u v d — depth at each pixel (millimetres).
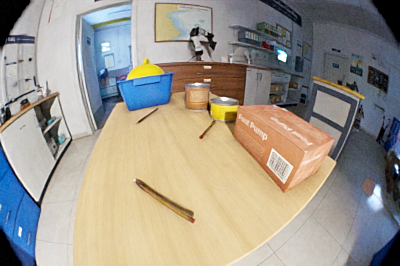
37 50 569
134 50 1519
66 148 1388
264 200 188
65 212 617
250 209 176
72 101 1396
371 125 1706
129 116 509
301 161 157
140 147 318
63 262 252
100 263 85
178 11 1427
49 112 1141
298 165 163
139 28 1378
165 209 179
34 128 646
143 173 242
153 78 517
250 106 310
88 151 1389
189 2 1401
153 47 1626
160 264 107
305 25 2406
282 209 168
